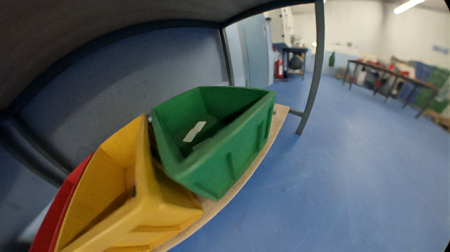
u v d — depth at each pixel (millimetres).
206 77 611
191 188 100
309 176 288
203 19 341
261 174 387
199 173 94
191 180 90
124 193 195
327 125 469
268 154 465
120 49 200
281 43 1055
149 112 432
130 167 311
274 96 197
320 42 165
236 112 360
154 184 88
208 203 195
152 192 73
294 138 495
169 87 466
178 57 426
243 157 224
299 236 122
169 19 246
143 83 356
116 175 213
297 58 1896
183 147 369
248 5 229
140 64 305
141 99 378
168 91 471
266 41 994
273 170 384
